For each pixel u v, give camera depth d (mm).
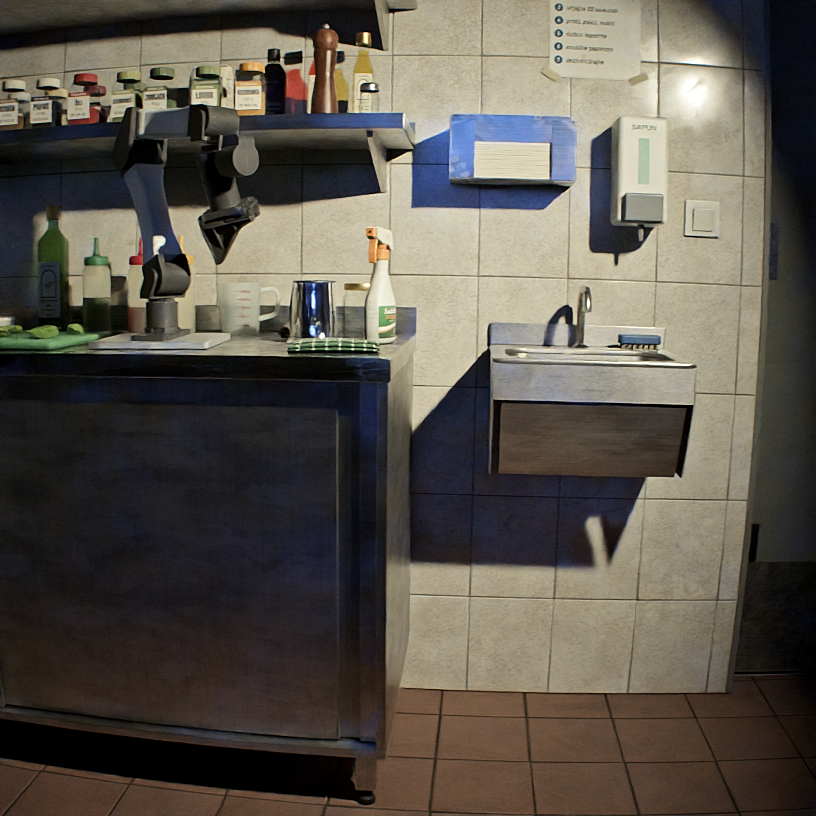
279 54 1871
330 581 1565
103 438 1555
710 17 1882
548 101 1942
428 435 2079
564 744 1904
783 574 2174
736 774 1743
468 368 2048
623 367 1687
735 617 2092
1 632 1635
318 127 1692
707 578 2085
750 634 2205
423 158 1982
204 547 1572
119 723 1634
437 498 2101
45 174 2049
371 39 1947
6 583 1617
